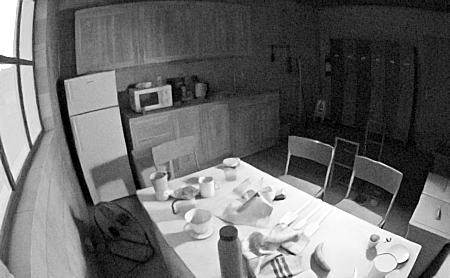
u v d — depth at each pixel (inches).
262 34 152.42
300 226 37.73
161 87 104.82
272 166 124.32
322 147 69.00
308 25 177.12
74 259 30.77
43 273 14.46
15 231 16.29
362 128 153.70
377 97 137.74
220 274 29.40
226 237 24.60
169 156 79.63
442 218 32.27
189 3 106.06
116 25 90.44
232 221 41.07
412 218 37.67
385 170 50.61
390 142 137.44
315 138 157.88
